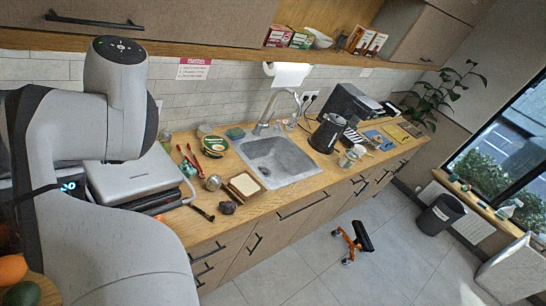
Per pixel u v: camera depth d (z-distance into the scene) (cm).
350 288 228.2
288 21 143.9
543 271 252.0
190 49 90.8
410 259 279.7
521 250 259.2
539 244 275.7
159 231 28.7
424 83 312.4
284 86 150.2
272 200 136.6
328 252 247.6
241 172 139.4
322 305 208.0
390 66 194.0
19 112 33.9
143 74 42.7
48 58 90.1
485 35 285.0
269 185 143.2
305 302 204.8
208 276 150.3
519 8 265.7
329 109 206.5
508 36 273.9
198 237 107.3
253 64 148.5
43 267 26.7
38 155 31.7
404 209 340.8
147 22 76.9
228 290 190.5
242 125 174.5
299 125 200.2
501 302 279.2
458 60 303.4
